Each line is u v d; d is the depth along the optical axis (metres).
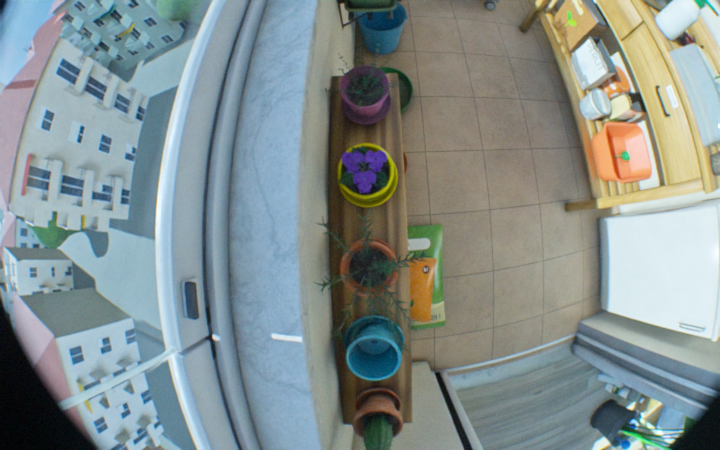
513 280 1.111
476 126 1.325
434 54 1.444
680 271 0.524
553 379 0.927
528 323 1.042
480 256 1.146
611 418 0.643
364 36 1.309
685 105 0.448
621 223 0.943
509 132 1.321
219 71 0.263
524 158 1.283
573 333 1.007
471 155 1.281
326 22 0.576
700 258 0.436
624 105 0.927
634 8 0.579
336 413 0.383
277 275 0.250
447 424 0.529
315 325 0.370
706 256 0.408
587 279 1.096
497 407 0.896
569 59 1.216
